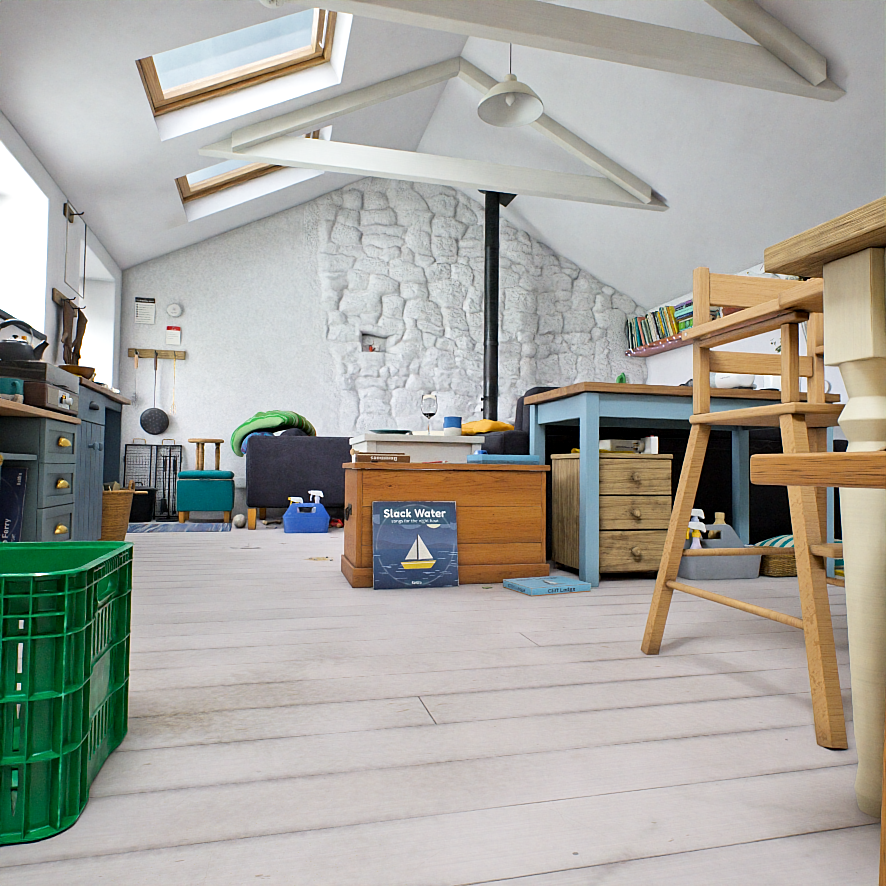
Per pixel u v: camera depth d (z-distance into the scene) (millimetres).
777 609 2111
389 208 5926
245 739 1054
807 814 843
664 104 4021
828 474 644
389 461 2546
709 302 1535
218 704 1208
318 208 5815
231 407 5579
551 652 1580
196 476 5042
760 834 795
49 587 789
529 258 6225
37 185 3448
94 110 3271
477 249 6091
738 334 1388
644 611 2057
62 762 800
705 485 3367
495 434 3259
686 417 2618
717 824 817
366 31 3674
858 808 860
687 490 1530
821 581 1132
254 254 5668
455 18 2879
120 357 5374
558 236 6002
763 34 3214
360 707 1202
